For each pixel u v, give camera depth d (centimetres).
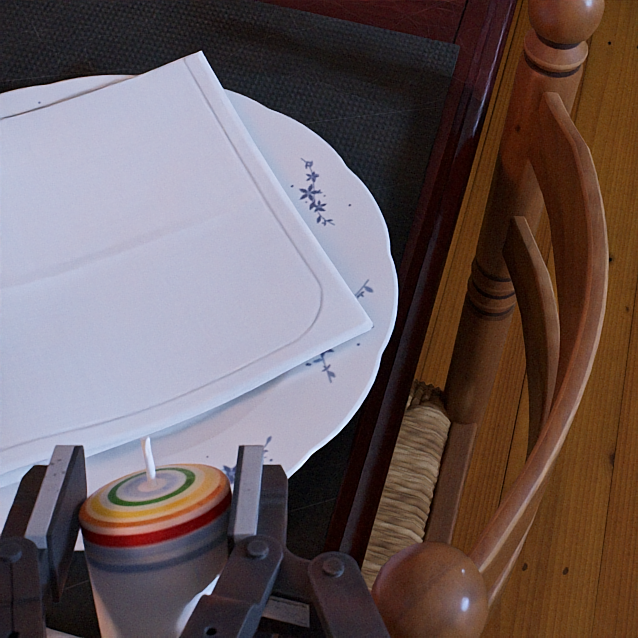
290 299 55.2
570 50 63.3
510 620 126.5
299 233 57.8
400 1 74.7
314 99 67.4
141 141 60.7
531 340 69.7
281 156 61.6
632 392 148.0
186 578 30.3
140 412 50.8
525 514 48.3
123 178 59.4
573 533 134.2
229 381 52.3
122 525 29.9
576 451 141.3
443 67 70.8
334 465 52.4
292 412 51.7
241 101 63.3
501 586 56.2
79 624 46.4
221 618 25.8
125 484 32.0
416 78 69.8
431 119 67.7
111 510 30.6
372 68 69.8
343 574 27.9
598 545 133.7
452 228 64.4
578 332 52.6
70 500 30.3
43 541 28.5
